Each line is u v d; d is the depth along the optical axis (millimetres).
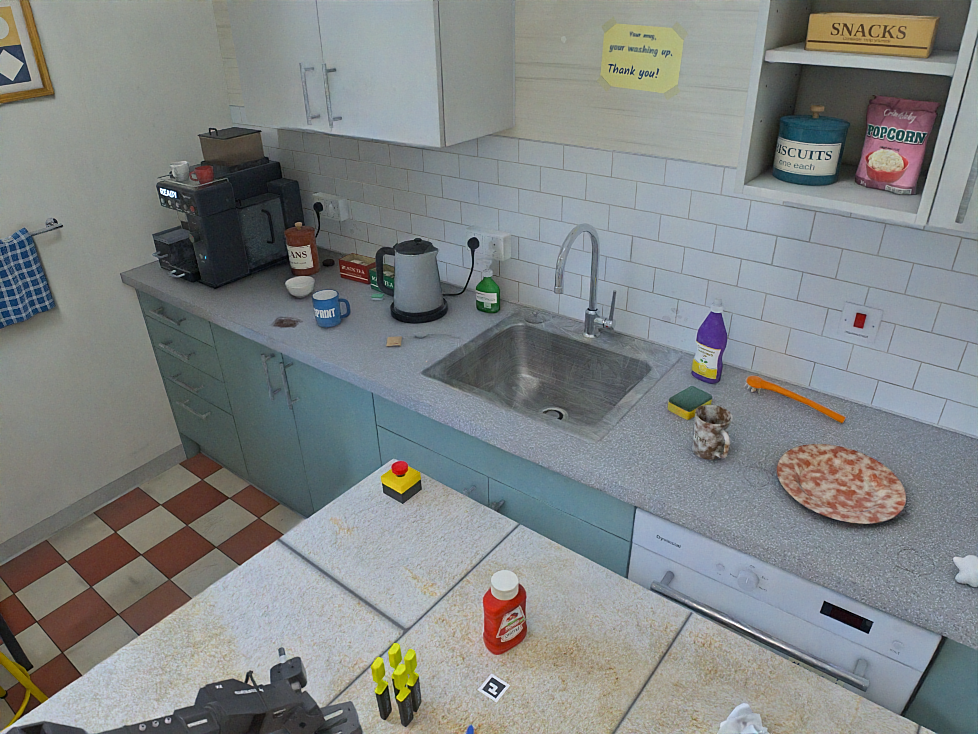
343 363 1851
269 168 2456
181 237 2429
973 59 964
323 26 1741
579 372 1970
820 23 1117
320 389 2022
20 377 2310
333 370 1861
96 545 2507
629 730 1087
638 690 1151
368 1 1617
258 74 1979
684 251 1739
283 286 2334
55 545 2507
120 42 2256
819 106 1227
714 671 1177
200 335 2374
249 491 2773
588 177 1820
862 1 1257
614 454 1470
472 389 1713
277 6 1813
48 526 2537
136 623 2188
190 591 2309
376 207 2379
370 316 2106
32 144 2130
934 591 1108
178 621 1298
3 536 2406
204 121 2598
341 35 1716
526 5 1725
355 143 2310
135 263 2541
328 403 2027
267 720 785
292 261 2388
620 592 1342
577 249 1939
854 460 1397
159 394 2785
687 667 1187
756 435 1515
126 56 2287
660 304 1848
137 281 2426
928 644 1123
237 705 766
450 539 1485
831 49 1125
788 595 1266
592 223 1873
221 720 737
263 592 1362
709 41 1493
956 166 1037
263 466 2504
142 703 1142
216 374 2424
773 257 1603
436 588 1364
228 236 2297
